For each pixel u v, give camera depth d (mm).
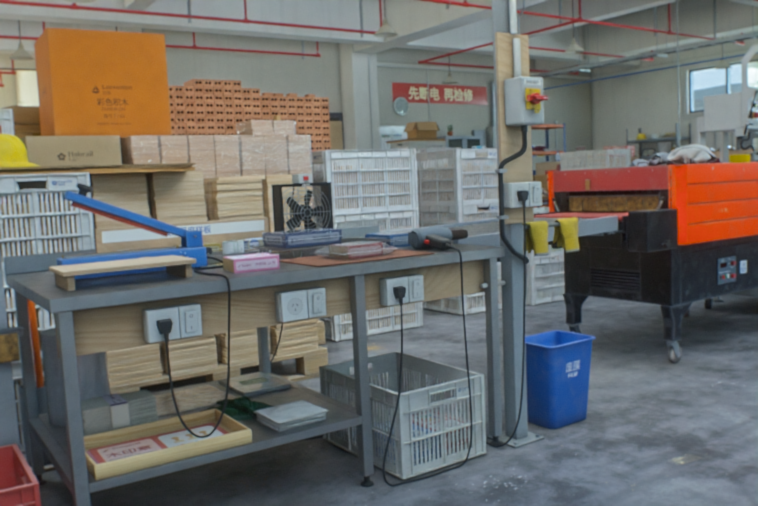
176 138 3996
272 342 3690
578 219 2857
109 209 2200
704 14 12147
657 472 2351
